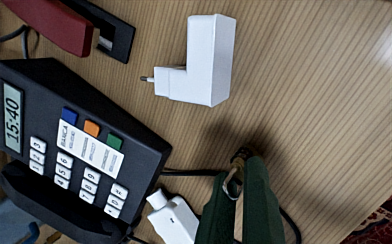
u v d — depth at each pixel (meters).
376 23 0.143
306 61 0.167
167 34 0.211
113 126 0.233
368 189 0.175
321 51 0.161
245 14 0.175
